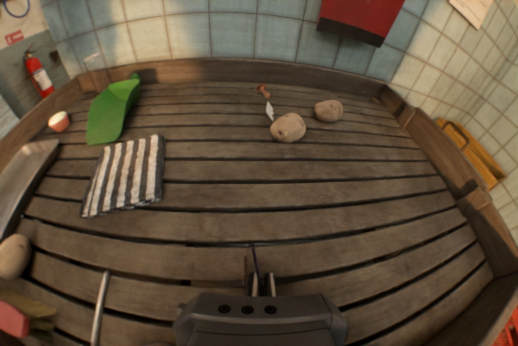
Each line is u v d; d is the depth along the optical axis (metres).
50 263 0.094
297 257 0.211
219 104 0.424
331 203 0.283
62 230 0.132
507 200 0.555
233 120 0.386
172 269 0.166
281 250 0.215
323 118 0.420
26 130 0.167
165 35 0.380
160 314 0.126
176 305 0.139
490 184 0.512
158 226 0.197
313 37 0.477
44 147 0.190
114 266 0.140
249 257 0.201
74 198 0.173
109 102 0.315
